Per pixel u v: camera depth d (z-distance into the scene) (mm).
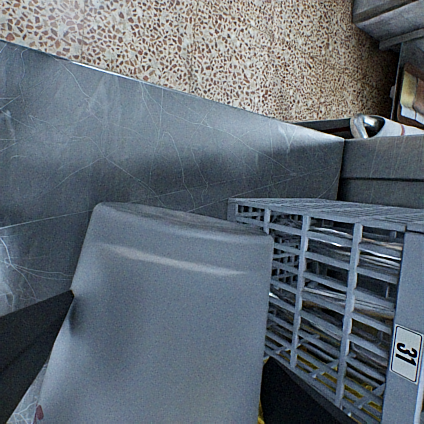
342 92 1719
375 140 285
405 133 449
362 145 295
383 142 279
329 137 292
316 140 282
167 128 198
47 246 167
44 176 162
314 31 1533
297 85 1513
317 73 1584
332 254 262
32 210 161
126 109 182
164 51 1111
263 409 98
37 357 65
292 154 266
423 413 169
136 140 187
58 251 170
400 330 134
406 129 450
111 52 1010
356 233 151
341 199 317
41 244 165
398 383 135
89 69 168
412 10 1533
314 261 294
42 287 168
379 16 1610
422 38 1642
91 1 959
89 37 968
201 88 1214
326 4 1558
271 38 1383
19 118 153
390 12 1567
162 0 1084
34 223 162
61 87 161
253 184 245
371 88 1873
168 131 199
